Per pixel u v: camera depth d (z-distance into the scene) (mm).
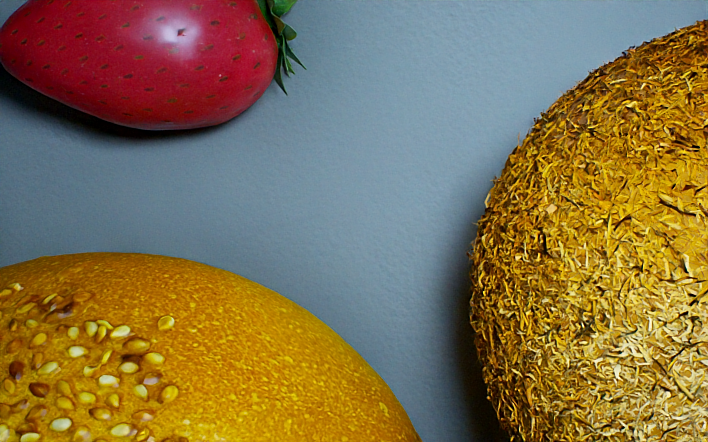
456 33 166
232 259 176
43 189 185
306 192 172
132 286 156
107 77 155
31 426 146
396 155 168
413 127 168
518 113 164
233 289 158
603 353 112
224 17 155
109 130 181
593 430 114
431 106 167
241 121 175
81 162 183
